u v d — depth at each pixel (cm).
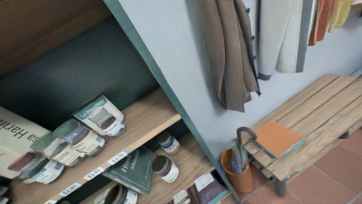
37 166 30.5
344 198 74.8
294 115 85.3
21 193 35.9
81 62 40.0
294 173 83.0
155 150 68.9
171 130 66.7
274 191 91.1
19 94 38.0
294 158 67.2
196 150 57.1
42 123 43.5
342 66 109.6
